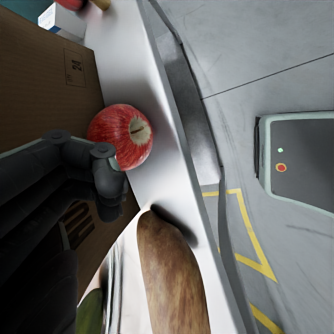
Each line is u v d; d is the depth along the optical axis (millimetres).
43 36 141
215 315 131
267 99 775
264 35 772
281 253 732
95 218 116
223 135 909
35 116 107
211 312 132
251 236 788
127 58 189
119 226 134
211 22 941
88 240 104
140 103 176
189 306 103
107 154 58
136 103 179
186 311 102
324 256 672
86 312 193
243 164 836
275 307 768
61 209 57
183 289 105
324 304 694
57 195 58
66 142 55
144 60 175
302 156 504
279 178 539
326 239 663
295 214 695
